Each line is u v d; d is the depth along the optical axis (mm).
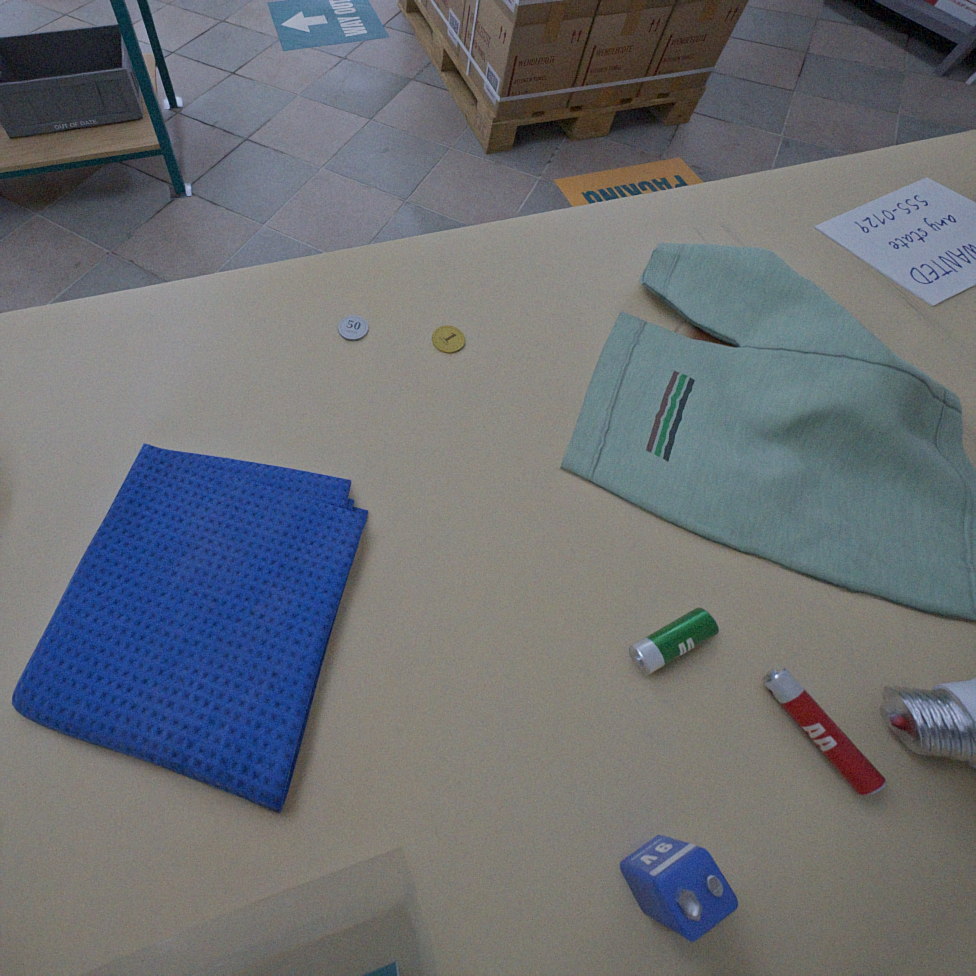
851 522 361
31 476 386
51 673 306
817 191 559
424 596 340
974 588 339
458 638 326
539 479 384
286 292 484
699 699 309
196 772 282
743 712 306
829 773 292
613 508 371
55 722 296
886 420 370
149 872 270
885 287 484
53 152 1715
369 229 1794
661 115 2126
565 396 422
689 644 313
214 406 418
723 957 256
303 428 407
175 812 282
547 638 326
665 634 316
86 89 1700
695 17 1794
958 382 429
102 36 1861
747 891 268
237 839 276
